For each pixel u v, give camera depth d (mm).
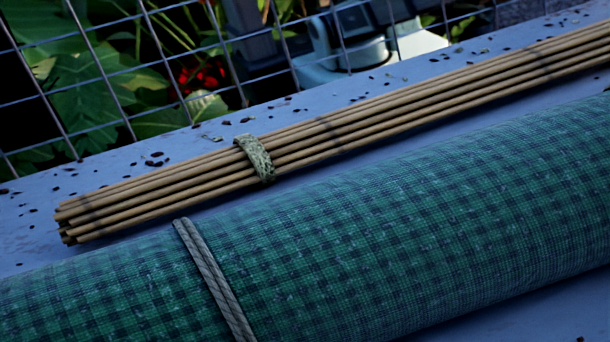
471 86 593
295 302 359
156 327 349
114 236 553
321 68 2107
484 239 374
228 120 675
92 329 346
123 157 650
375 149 592
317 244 365
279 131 572
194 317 352
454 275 373
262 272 360
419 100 588
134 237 548
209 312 353
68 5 661
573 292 430
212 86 3152
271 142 559
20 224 589
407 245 368
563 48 611
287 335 362
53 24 2592
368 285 364
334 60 2043
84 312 350
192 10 3446
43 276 369
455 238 371
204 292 356
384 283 366
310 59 2169
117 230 534
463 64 688
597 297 424
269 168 552
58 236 566
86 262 374
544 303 427
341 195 383
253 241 368
